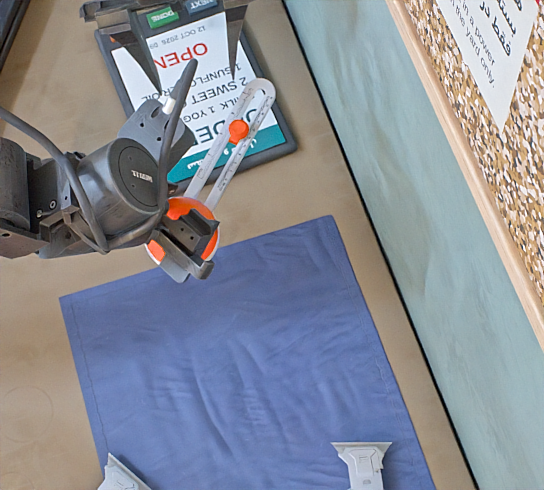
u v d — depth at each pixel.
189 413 1.086
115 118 1.238
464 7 0.635
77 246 0.796
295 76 1.251
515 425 0.852
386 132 0.985
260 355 1.109
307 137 1.216
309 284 1.140
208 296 1.139
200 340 1.119
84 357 1.117
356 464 1.042
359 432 1.071
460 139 0.713
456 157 0.727
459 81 0.691
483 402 0.931
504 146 0.644
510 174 0.648
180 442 1.075
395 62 0.880
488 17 0.601
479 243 0.798
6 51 1.272
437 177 0.859
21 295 1.150
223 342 1.117
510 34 0.576
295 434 1.073
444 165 0.828
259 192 1.189
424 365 1.098
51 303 1.145
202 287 1.144
